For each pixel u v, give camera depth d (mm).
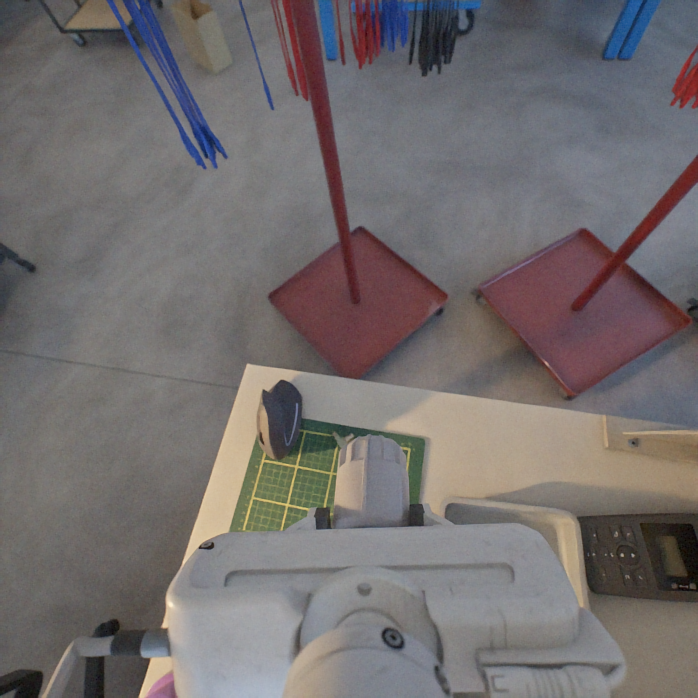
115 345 1515
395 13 770
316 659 124
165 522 1209
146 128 2103
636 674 384
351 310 1380
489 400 518
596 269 1348
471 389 1291
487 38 2131
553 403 1243
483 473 480
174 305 1569
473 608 154
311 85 684
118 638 167
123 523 1221
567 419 497
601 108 1802
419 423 515
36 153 2109
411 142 1838
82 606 1131
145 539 1193
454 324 1401
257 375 570
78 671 1062
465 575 178
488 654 147
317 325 1368
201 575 181
